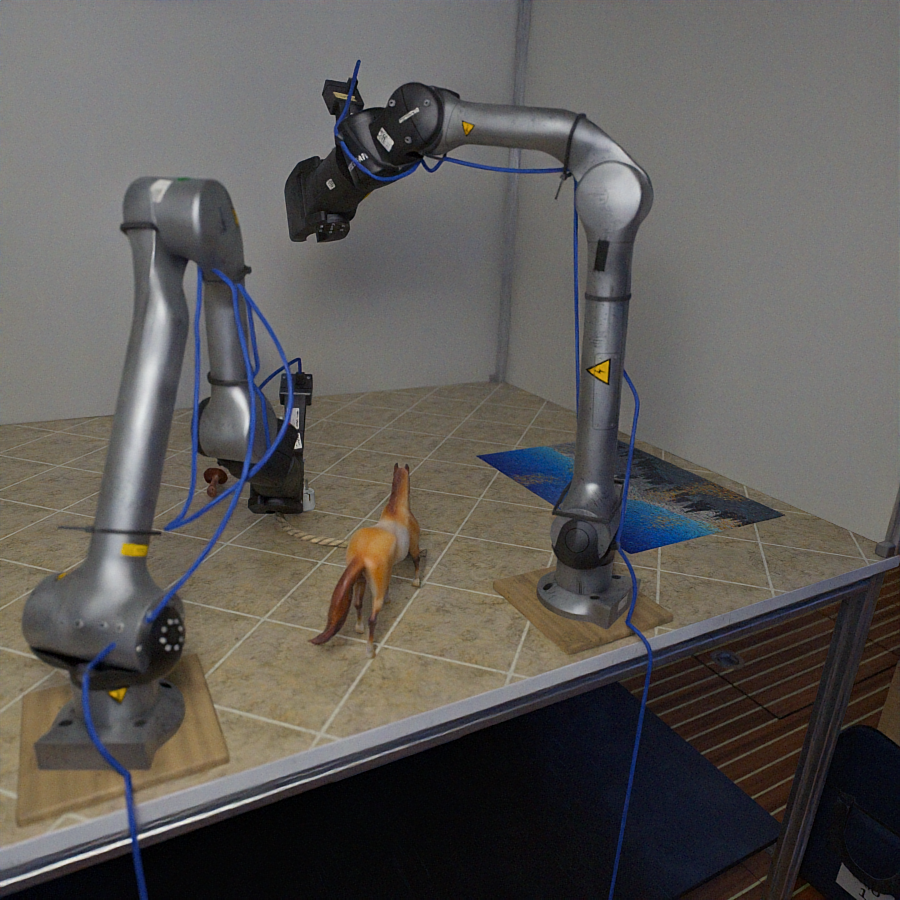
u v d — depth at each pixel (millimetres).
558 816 1241
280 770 593
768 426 1184
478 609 823
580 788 1304
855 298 1025
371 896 1081
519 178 1729
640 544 1001
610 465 764
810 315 1091
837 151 1021
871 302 1004
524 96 1669
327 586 857
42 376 1387
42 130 1262
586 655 746
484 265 1783
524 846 1179
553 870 1138
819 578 929
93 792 533
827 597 966
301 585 856
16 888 522
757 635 2214
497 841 1186
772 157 1115
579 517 750
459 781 1308
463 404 1668
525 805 1261
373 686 683
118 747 548
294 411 928
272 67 1410
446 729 692
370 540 709
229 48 1363
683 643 846
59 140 1279
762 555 986
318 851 1152
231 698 658
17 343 1348
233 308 675
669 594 874
